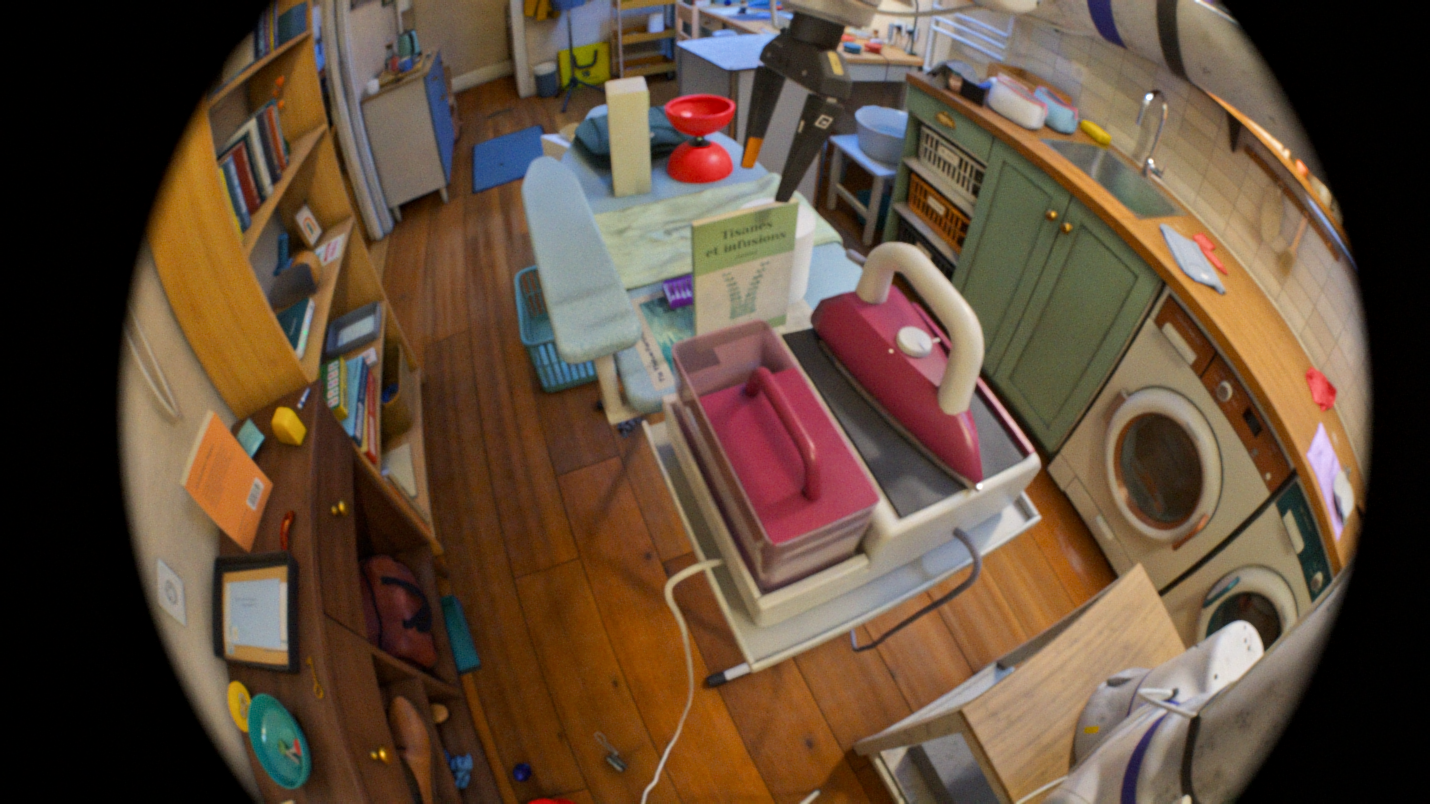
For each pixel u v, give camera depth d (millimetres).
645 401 660
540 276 651
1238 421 868
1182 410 1025
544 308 1969
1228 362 870
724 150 967
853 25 400
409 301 2089
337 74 1537
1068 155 1364
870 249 2341
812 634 530
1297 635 159
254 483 594
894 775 996
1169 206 1208
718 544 552
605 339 584
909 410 503
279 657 471
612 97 768
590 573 1437
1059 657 643
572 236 698
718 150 952
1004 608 1392
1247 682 202
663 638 1339
